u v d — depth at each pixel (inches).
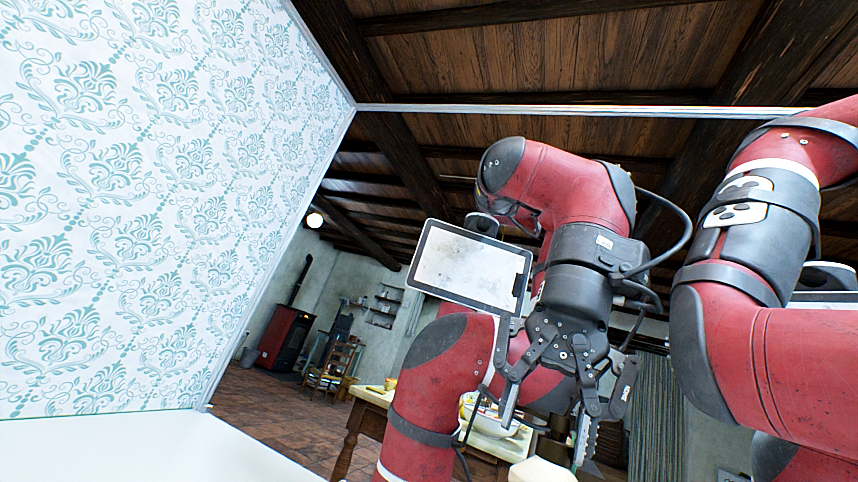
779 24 37.76
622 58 55.65
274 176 37.43
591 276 12.81
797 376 7.20
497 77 66.91
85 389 24.71
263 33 33.55
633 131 69.18
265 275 38.04
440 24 56.82
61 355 23.20
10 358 21.00
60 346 23.08
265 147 35.78
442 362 20.65
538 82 65.12
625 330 186.87
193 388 32.43
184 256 29.78
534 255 152.22
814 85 50.54
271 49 34.66
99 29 22.47
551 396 20.16
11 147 19.75
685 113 32.37
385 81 77.79
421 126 89.47
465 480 50.64
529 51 59.61
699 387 8.77
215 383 33.82
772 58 40.77
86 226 23.38
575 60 59.06
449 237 27.53
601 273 13.30
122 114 24.27
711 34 48.42
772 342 7.76
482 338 20.61
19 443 19.50
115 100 23.79
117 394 26.64
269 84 35.07
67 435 21.77
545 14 50.13
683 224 78.79
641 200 90.15
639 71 56.85
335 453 107.42
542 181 15.77
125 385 27.06
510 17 52.13
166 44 26.10
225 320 34.51
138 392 28.02
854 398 6.48
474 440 50.85
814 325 7.46
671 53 52.54
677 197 70.29
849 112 14.64
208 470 23.04
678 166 64.57
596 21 51.52
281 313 208.29
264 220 37.09
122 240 25.41
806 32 37.30
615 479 210.87
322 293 258.94
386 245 218.14
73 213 22.66
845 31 36.22
